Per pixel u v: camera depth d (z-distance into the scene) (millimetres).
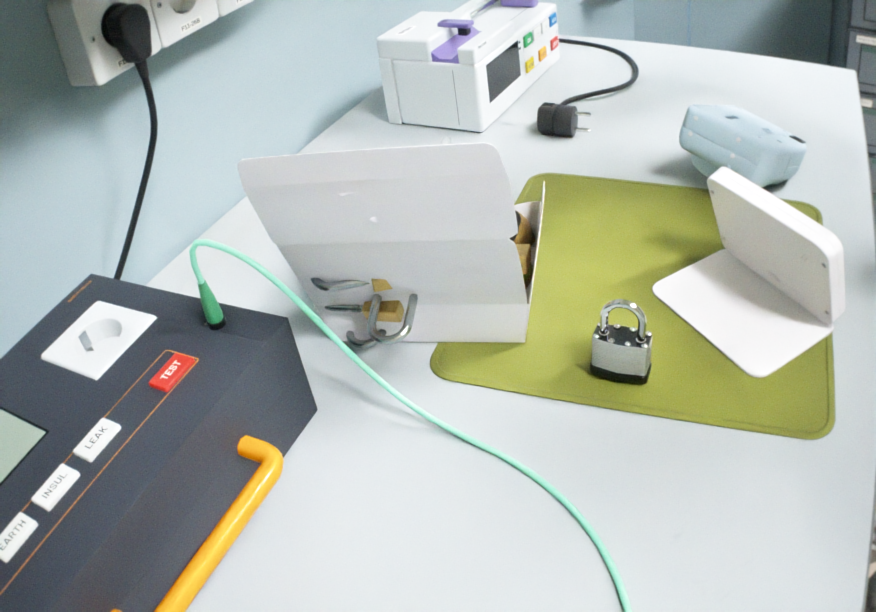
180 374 439
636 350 484
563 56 1024
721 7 2230
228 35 739
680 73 934
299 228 468
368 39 981
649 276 596
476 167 404
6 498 372
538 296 595
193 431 402
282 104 848
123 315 499
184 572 370
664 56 989
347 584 411
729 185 522
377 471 478
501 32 829
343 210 448
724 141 634
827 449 430
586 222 671
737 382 488
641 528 412
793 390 473
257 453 436
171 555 395
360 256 488
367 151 406
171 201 719
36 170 563
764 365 492
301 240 478
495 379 528
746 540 391
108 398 432
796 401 465
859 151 722
